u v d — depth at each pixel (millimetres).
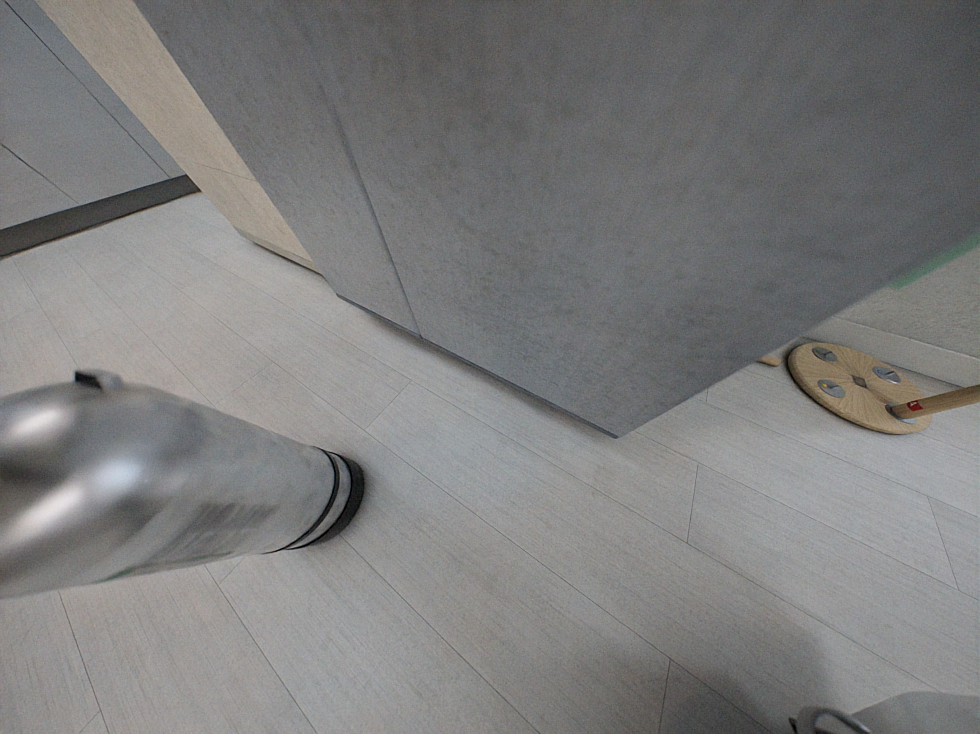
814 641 357
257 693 344
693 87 126
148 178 1336
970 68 88
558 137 172
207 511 218
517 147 190
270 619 389
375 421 586
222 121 374
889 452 510
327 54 214
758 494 473
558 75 149
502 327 379
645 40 123
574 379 377
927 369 606
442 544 442
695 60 120
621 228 193
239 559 436
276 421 592
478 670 352
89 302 895
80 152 1144
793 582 396
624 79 137
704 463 509
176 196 1487
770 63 110
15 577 139
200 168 774
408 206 298
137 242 1162
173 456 192
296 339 752
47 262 1081
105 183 1235
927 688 326
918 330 571
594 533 445
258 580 418
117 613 396
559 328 313
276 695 342
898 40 92
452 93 186
